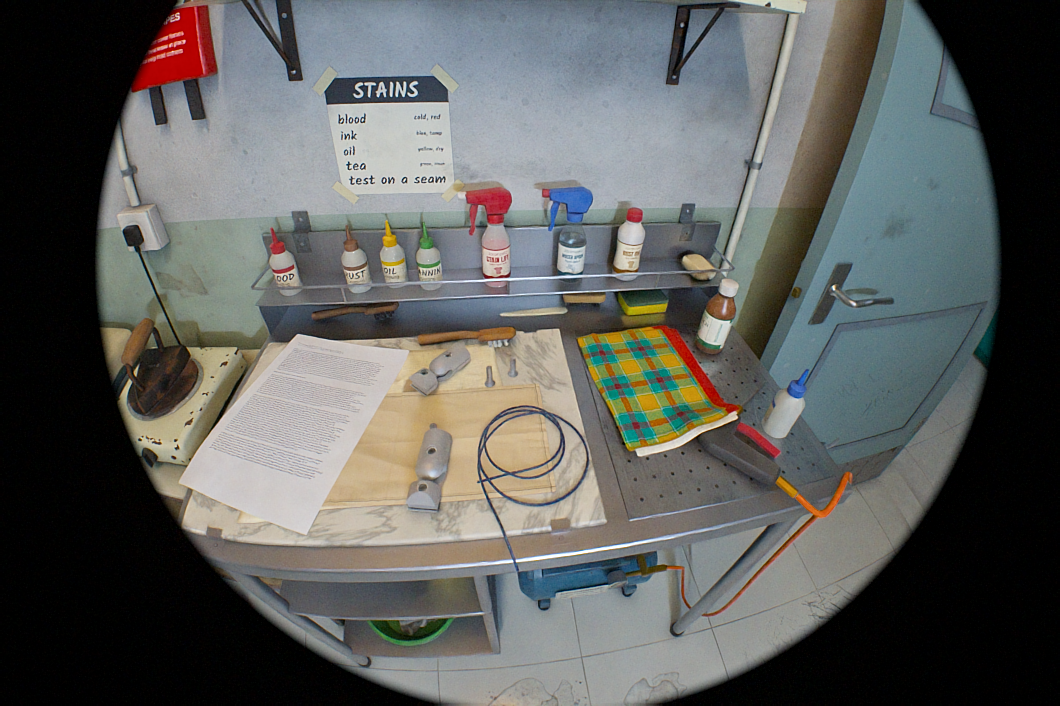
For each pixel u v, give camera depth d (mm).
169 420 585
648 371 692
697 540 481
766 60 703
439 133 695
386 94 647
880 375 960
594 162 766
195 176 659
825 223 688
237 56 573
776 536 619
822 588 1061
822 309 767
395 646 816
